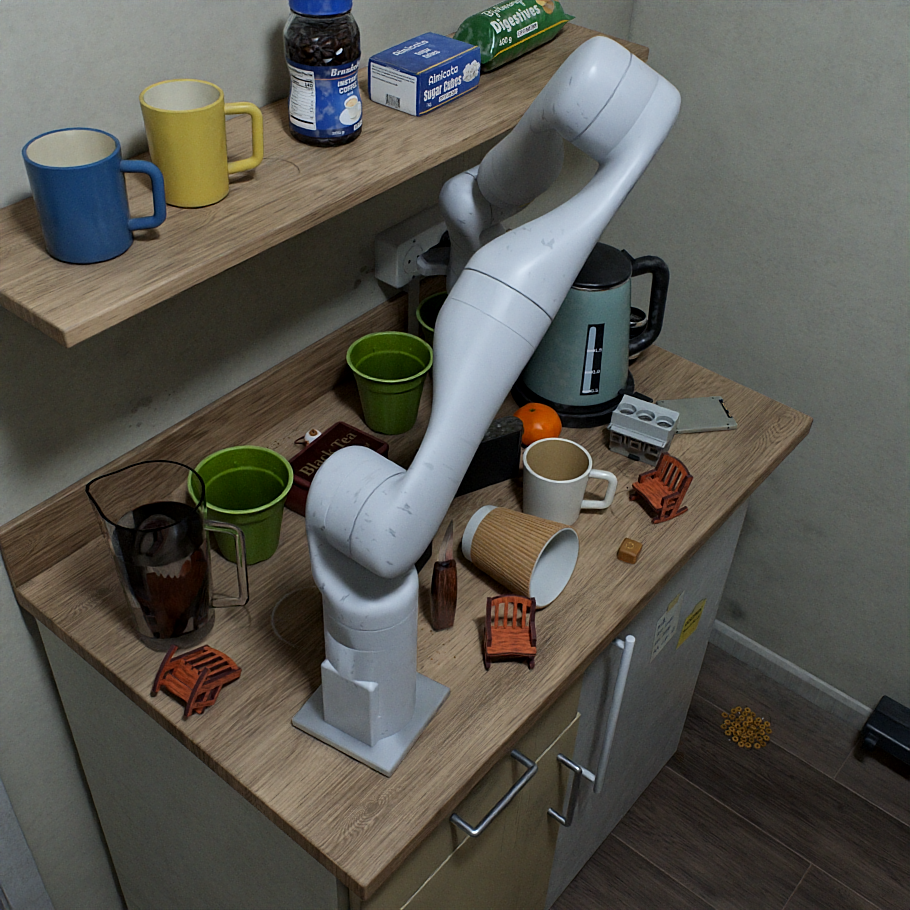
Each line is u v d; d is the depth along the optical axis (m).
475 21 1.318
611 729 1.487
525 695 1.191
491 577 1.322
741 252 1.883
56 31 1.017
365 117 1.242
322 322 1.522
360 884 1.021
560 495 1.341
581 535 1.383
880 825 2.073
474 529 1.287
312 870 1.105
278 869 1.173
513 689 1.196
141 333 1.268
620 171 0.954
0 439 1.177
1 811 1.430
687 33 1.751
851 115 1.644
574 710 1.389
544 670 1.218
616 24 1.774
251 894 1.282
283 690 1.183
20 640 1.337
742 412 1.590
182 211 1.060
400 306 1.631
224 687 1.183
